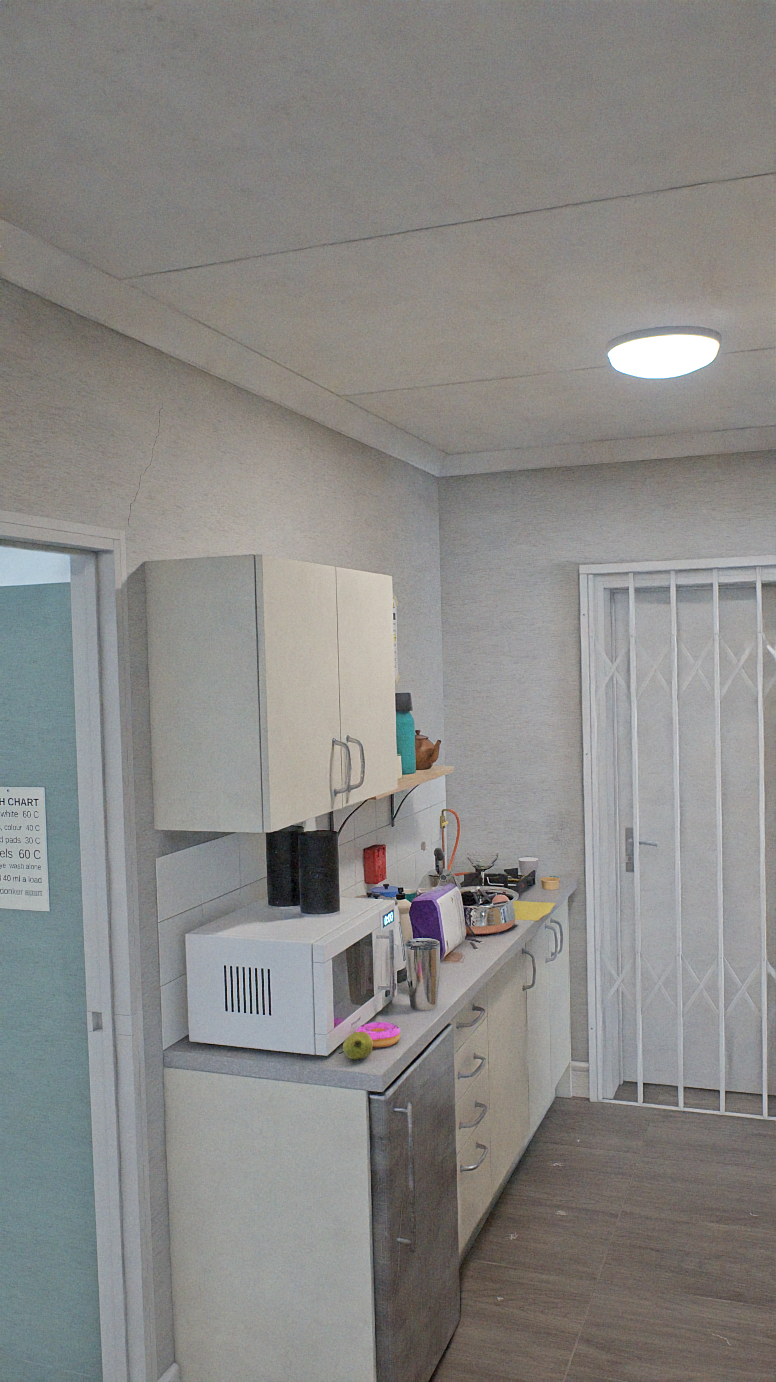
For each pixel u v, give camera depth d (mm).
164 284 2440
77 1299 2735
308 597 2736
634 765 4430
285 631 2613
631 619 4409
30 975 2738
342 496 3736
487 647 4666
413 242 2233
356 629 3025
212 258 2291
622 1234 3497
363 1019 2752
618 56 1546
